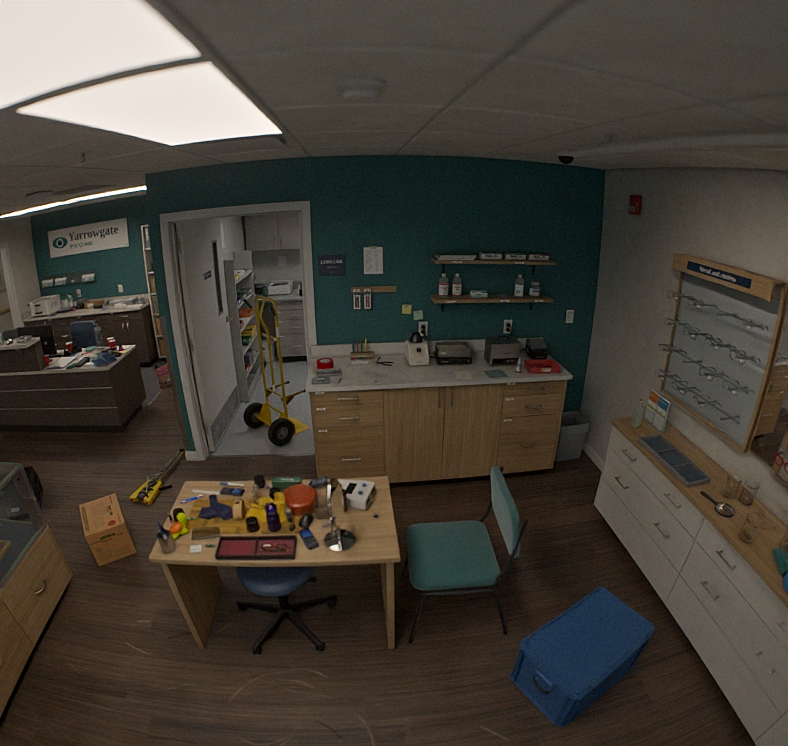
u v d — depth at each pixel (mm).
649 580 2226
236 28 612
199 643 1941
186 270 3291
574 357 3738
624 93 963
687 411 2445
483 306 3493
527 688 1745
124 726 1439
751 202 1759
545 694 1629
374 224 3184
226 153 2404
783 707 1042
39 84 629
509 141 2150
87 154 1573
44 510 2851
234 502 1954
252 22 597
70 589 2180
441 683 1852
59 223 5428
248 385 5298
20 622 1582
